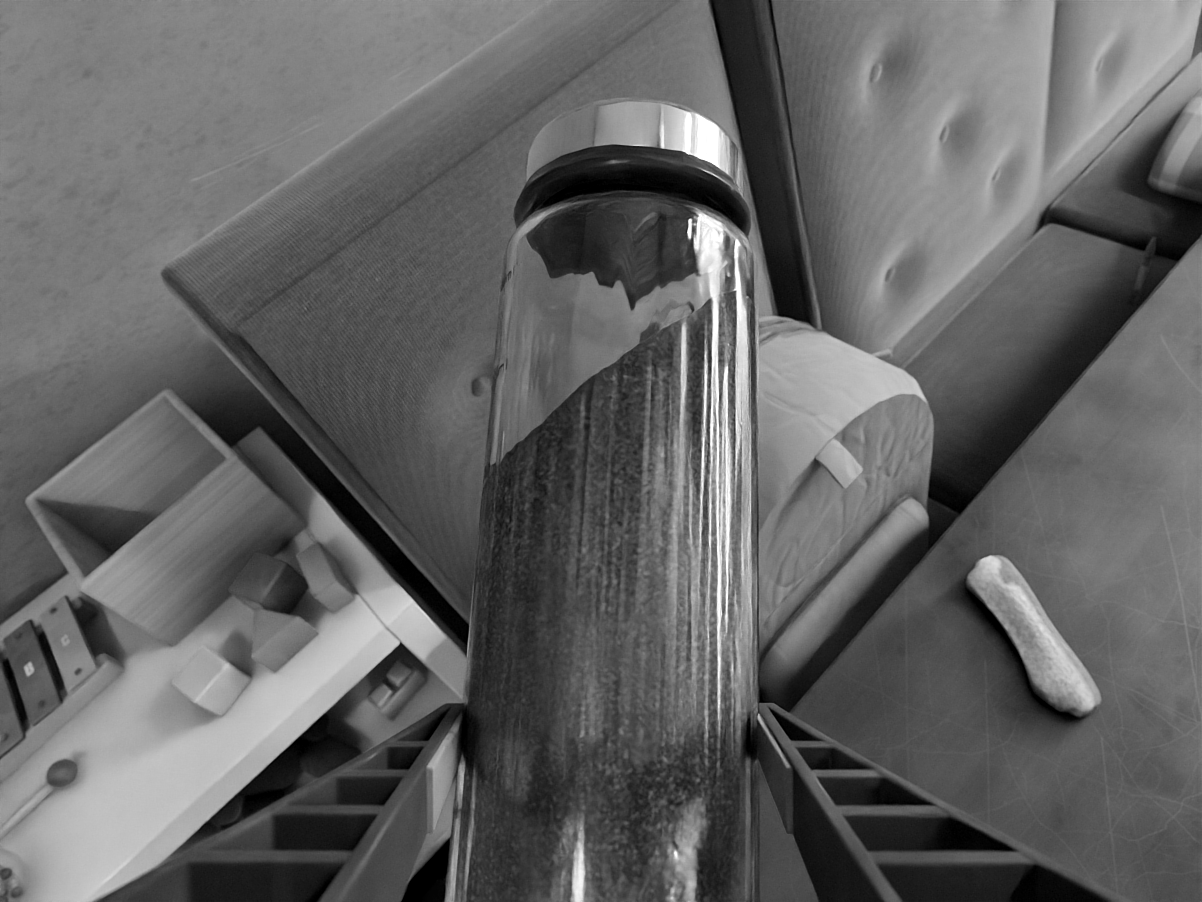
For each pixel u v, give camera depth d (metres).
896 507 0.621
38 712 0.644
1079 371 0.882
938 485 0.864
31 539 0.756
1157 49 1.080
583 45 0.555
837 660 0.482
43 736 0.653
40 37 0.590
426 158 0.512
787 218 0.752
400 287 0.513
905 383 0.545
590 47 0.556
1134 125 1.122
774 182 0.732
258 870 0.095
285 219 0.490
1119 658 0.442
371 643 0.640
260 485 0.678
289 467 0.789
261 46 0.690
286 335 0.485
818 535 0.551
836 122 0.701
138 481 0.748
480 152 0.524
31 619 0.751
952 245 0.912
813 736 0.140
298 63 0.717
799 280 0.804
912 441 0.589
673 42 0.586
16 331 0.668
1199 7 1.137
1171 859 0.382
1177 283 0.588
